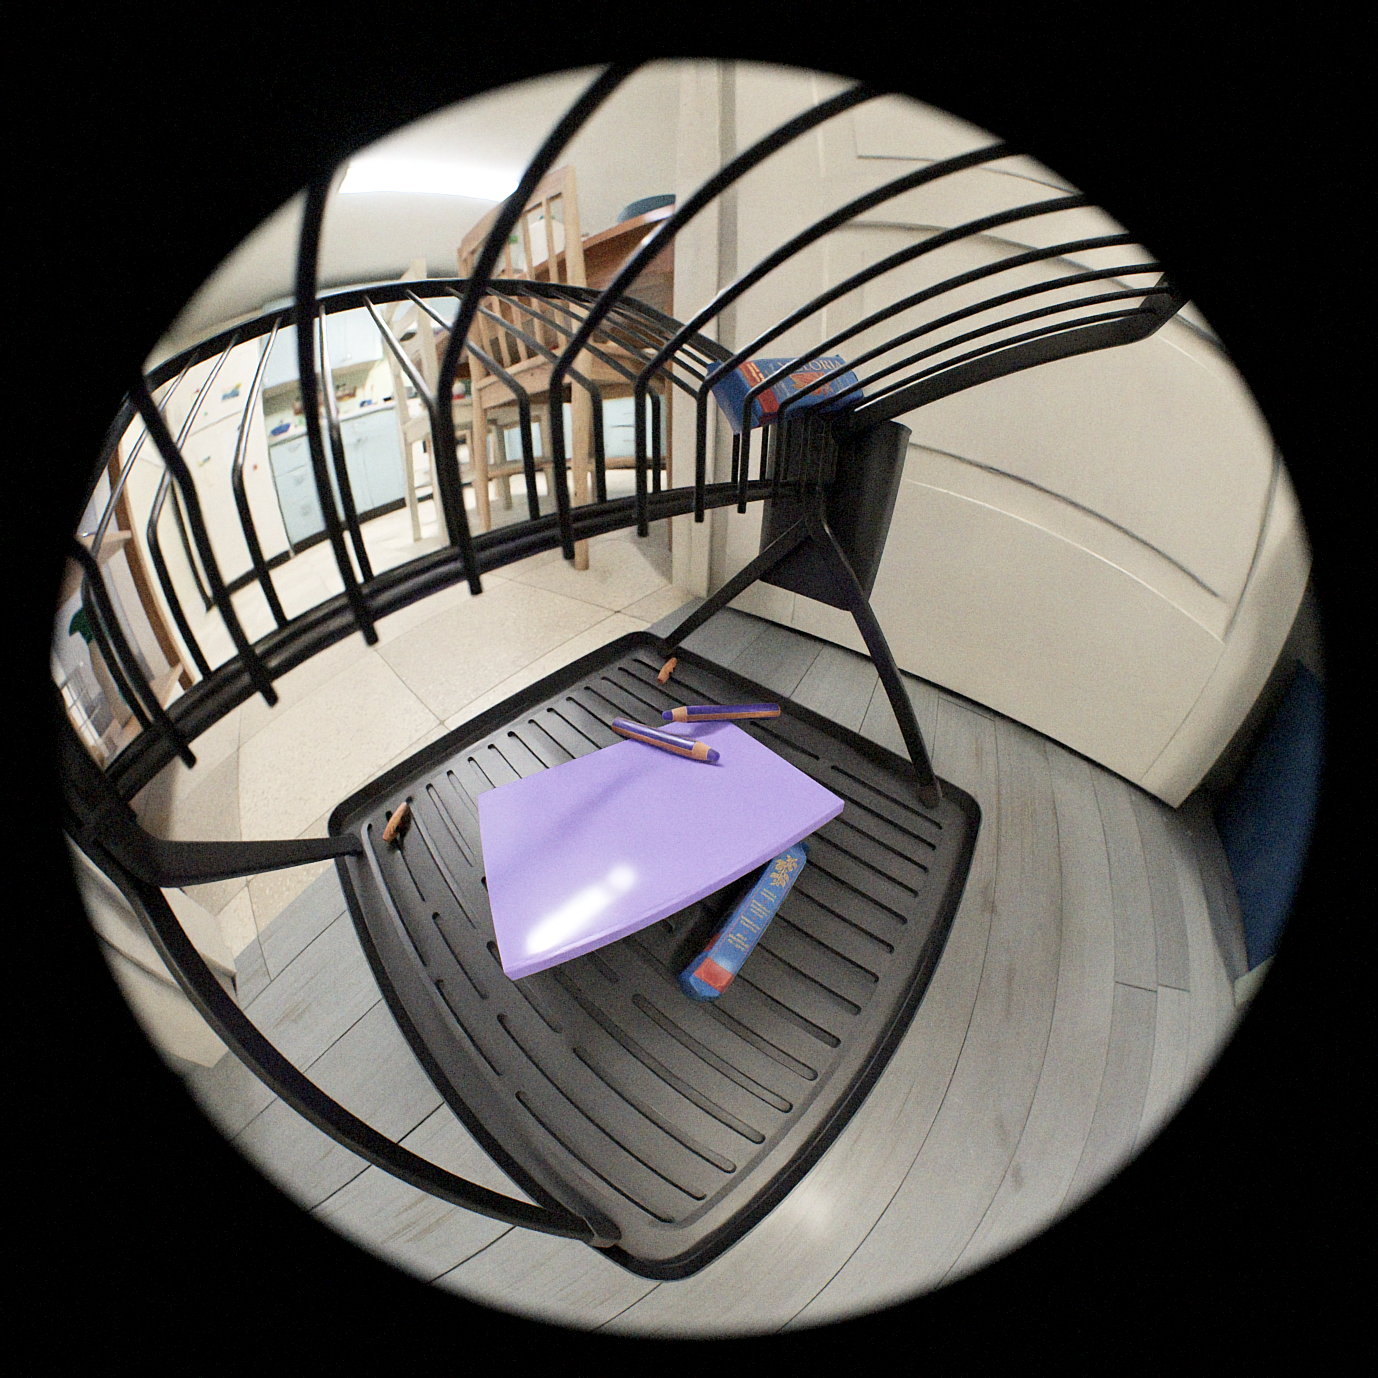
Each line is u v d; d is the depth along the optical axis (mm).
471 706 389
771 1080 136
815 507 235
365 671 446
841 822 282
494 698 401
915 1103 110
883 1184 69
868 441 202
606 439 2361
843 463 223
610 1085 135
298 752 309
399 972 161
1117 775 289
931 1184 58
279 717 355
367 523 1986
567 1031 157
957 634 370
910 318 209
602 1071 142
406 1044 127
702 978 160
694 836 226
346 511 64
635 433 97
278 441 1076
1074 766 311
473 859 246
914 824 271
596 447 117
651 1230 56
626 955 199
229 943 114
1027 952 170
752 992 184
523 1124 104
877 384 277
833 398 143
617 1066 143
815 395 151
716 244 251
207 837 179
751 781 266
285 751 307
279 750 306
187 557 768
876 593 411
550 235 290
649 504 143
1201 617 140
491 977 176
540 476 2596
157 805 163
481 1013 156
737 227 227
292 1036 91
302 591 848
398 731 351
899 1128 99
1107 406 130
